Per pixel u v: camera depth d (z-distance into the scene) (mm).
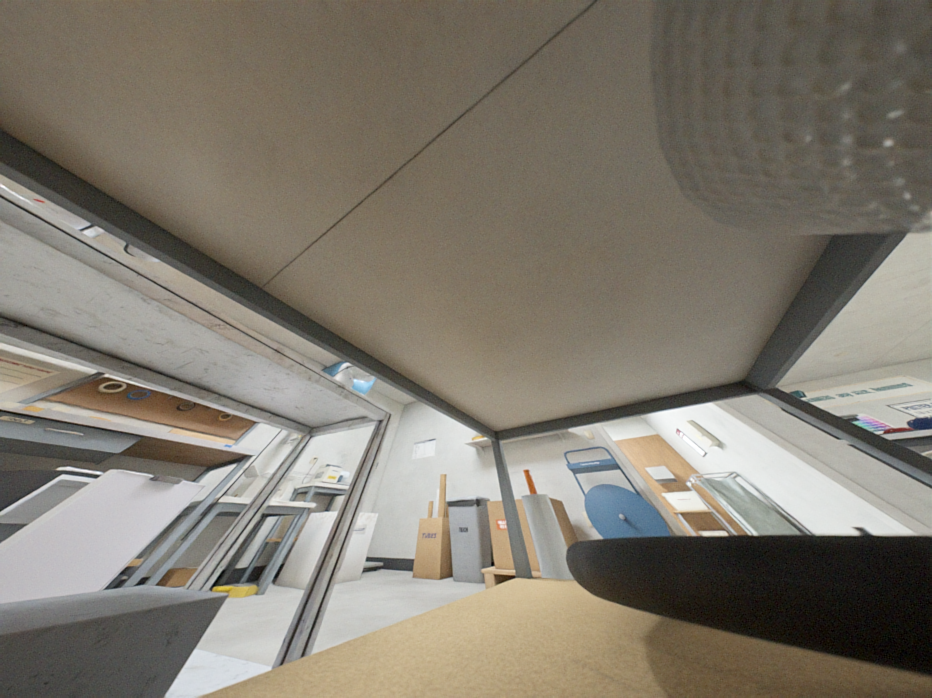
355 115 227
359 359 490
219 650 667
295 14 182
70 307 390
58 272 338
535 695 159
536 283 384
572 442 2141
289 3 178
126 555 801
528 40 193
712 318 454
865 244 306
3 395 1288
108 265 315
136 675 245
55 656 216
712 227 316
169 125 230
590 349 528
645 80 211
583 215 302
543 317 446
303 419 786
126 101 217
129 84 209
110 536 766
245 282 365
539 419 859
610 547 169
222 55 197
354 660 206
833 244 332
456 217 302
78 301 380
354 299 405
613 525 1331
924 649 73
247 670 313
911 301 2509
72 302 381
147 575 1337
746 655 203
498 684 171
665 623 274
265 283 378
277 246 329
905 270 2201
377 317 440
